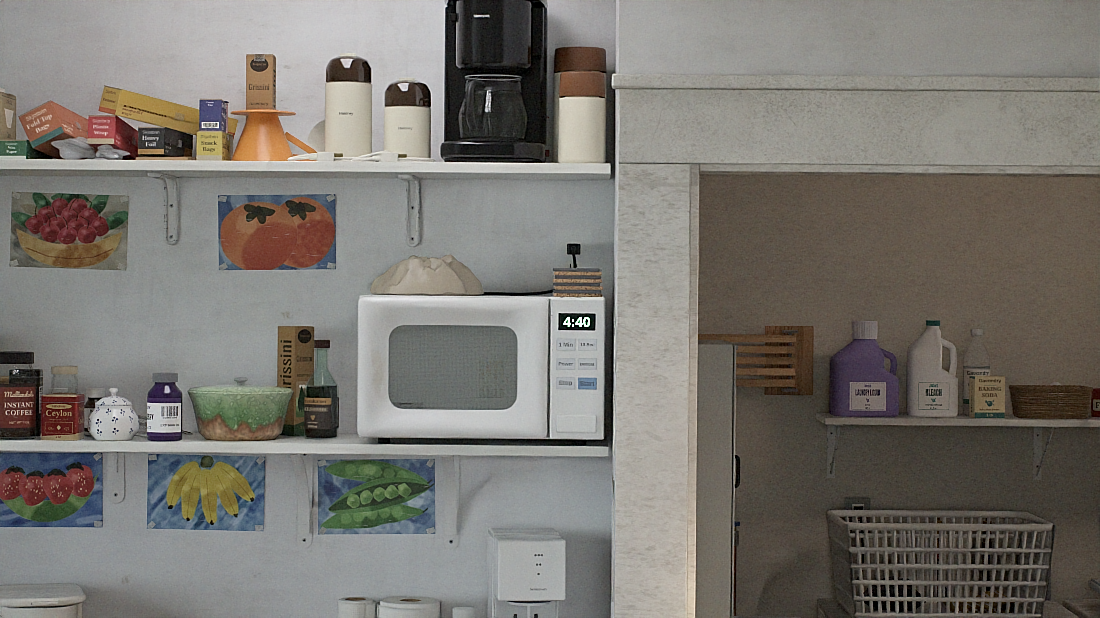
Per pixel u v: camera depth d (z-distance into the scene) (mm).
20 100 4946
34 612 4681
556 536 4771
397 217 4934
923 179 7145
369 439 4777
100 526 4951
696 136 4291
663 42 4311
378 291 4698
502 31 4654
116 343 4949
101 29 4941
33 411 4690
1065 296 7141
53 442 4653
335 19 4932
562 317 4576
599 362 4577
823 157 4287
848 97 4285
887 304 7152
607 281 4928
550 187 4928
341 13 4931
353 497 4941
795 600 7168
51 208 4946
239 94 4938
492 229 4931
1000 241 7143
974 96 4280
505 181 4929
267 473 4946
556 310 4577
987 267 7144
